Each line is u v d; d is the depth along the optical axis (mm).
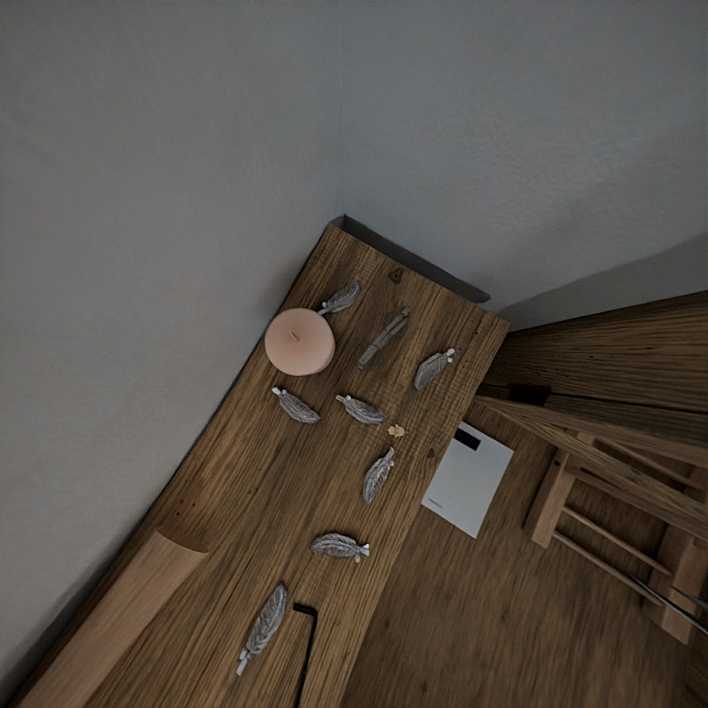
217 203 151
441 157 216
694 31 134
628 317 259
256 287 238
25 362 114
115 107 99
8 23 81
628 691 726
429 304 310
